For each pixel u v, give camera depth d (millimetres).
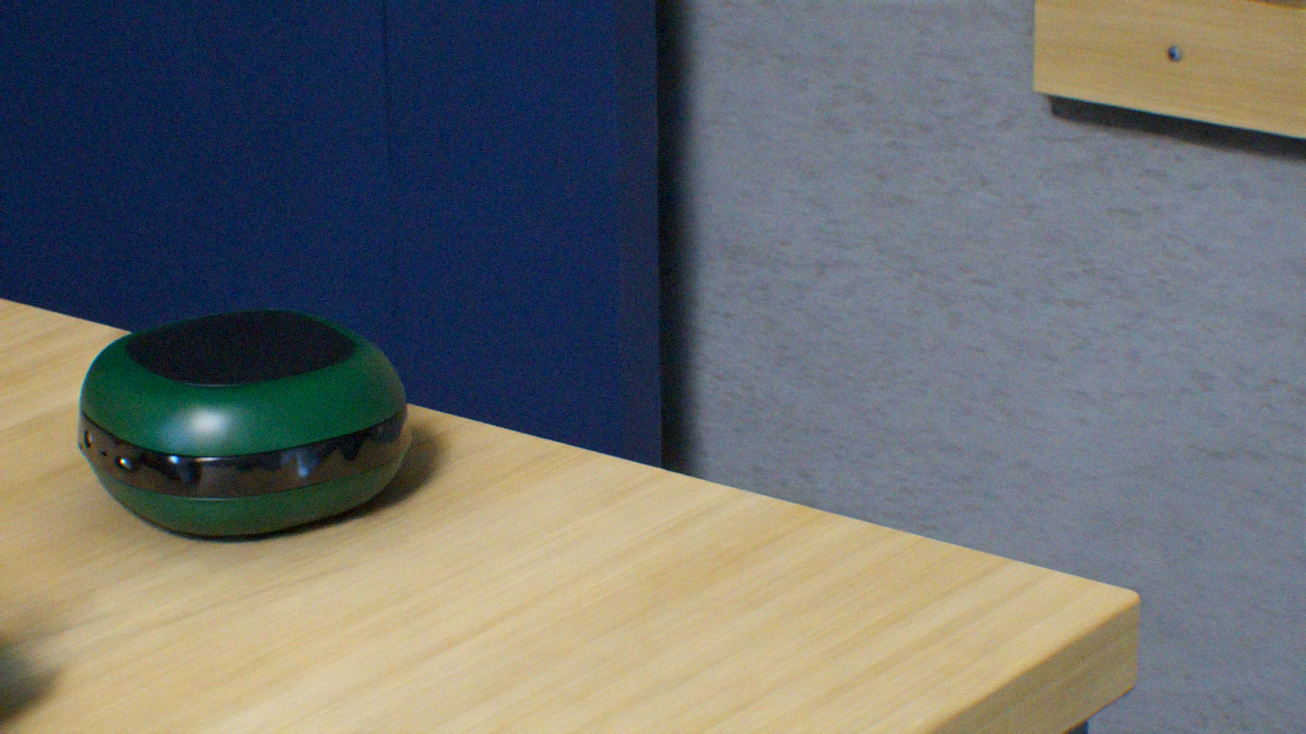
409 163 2534
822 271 2535
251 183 2632
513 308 2512
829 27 2474
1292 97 2219
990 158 2425
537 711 1184
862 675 1207
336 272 2605
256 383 1305
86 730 1175
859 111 2479
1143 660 2461
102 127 2710
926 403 2512
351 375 1320
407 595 1275
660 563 1299
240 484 1297
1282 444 2349
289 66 2577
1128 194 2368
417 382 2587
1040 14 2311
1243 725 2427
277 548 1316
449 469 1388
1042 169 2402
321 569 1298
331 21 2541
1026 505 2485
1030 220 2419
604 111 2415
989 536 2511
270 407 1299
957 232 2457
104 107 2703
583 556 1306
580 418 2503
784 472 2605
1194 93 2259
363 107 2545
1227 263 2337
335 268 2605
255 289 2660
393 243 2564
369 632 1245
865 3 2451
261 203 2632
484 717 1180
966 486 2511
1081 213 2393
